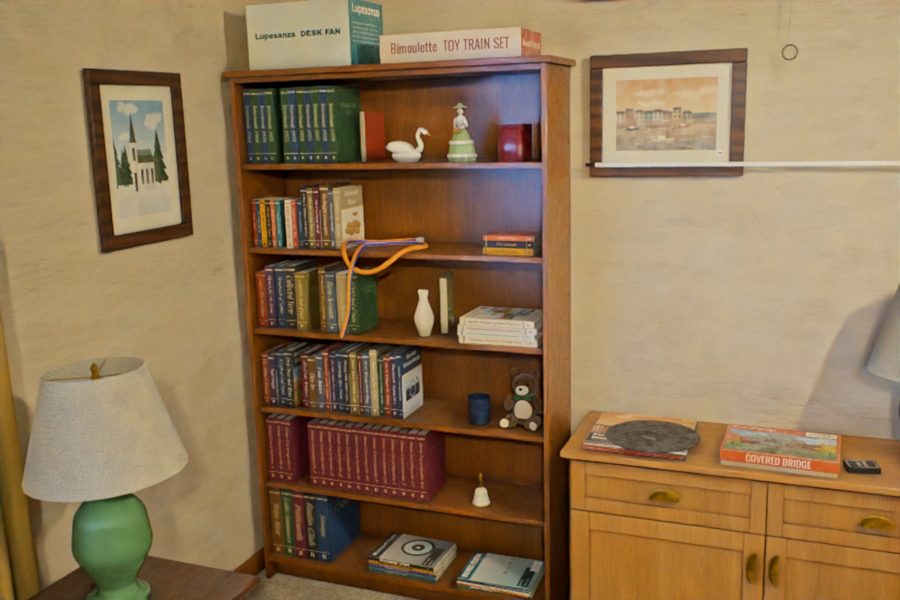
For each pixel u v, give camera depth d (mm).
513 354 3298
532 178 3146
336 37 3010
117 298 2796
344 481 3373
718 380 3062
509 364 3311
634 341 3144
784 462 2631
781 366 2977
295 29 3061
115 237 2727
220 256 3278
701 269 3013
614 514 2855
